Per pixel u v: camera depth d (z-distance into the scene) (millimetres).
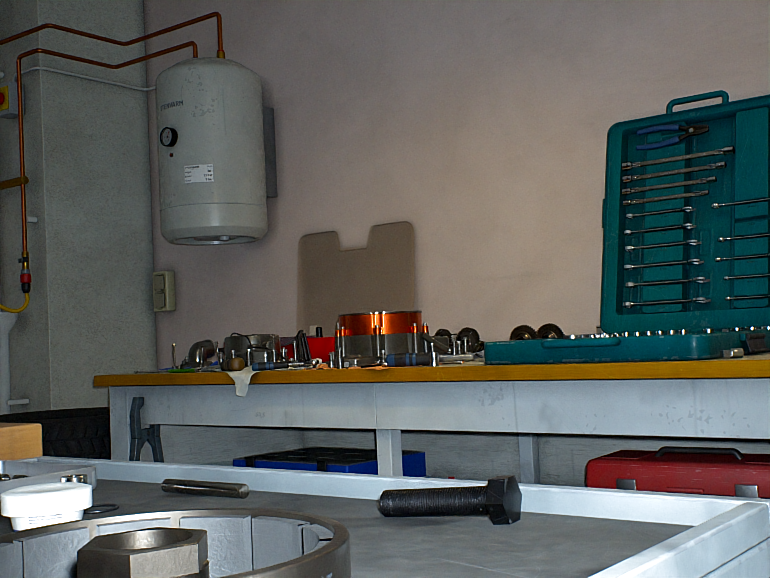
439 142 2933
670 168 2416
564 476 2611
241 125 3133
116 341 3561
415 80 2989
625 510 535
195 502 663
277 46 3339
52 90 3424
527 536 502
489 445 2752
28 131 3433
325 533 325
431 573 433
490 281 2821
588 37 2645
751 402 1670
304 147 3261
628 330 2383
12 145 3491
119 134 3634
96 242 3522
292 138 3294
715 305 2303
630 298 2434
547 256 2712
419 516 571
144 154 3717
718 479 1834
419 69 2981
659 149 2445
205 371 2550
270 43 3359
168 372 2635
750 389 1672
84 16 3550
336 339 2387
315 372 2203
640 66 2556
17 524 558
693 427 1730
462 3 2890
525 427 1931
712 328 2251
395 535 520
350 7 3147
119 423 2690
